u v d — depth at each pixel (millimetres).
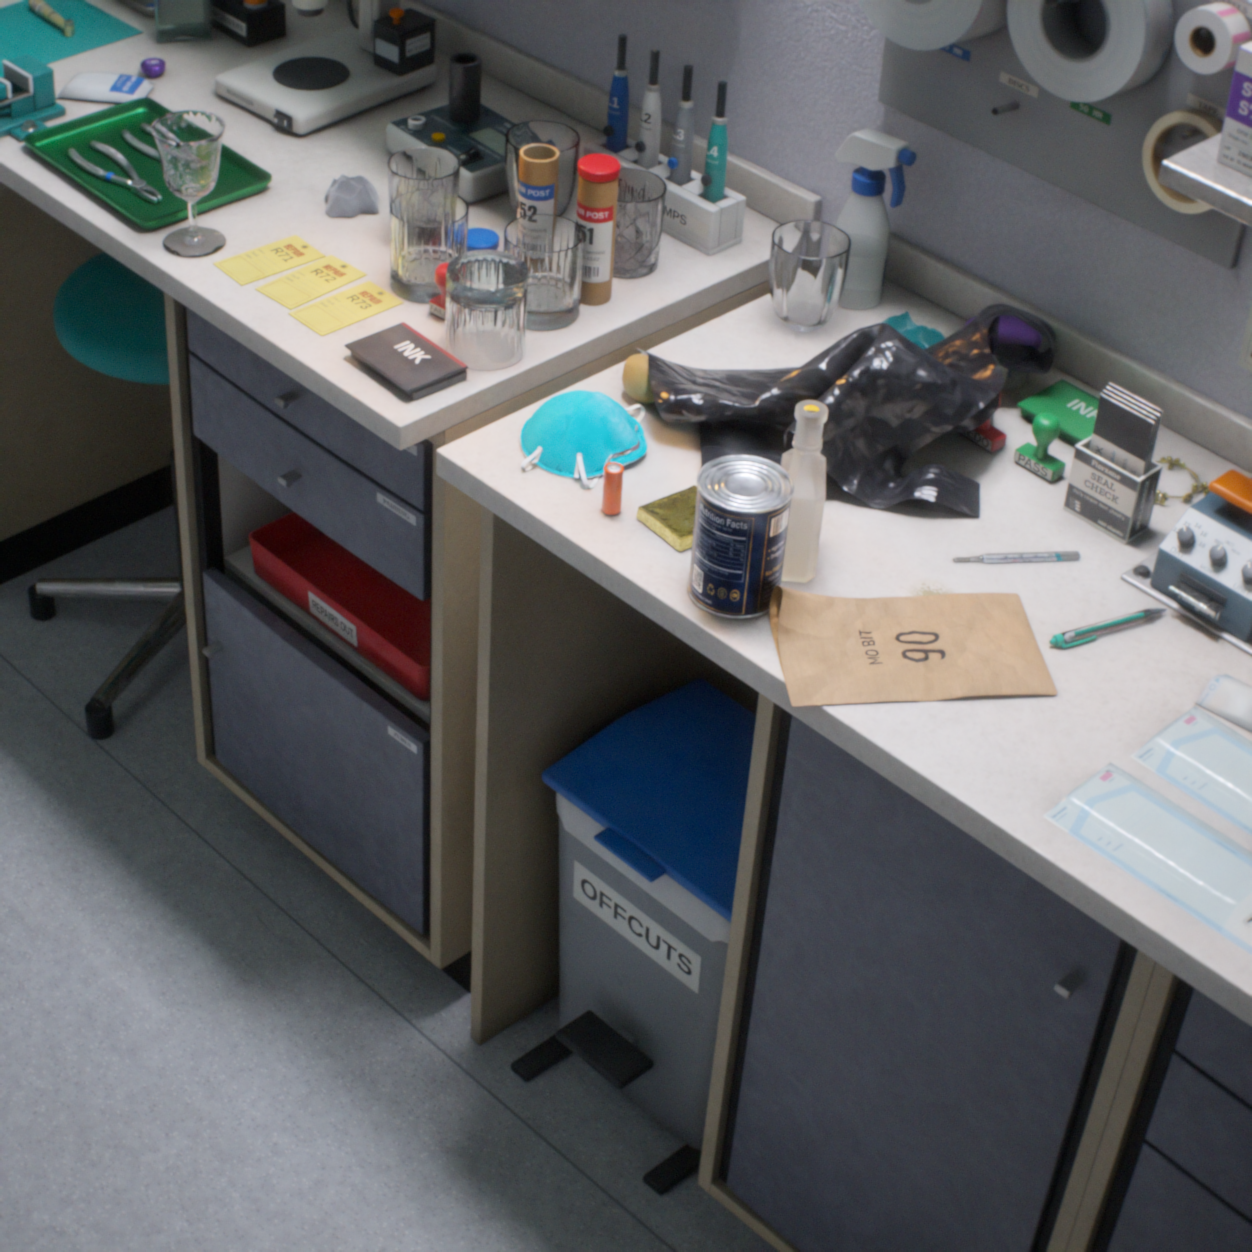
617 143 2657
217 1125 2724
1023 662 2028
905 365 2202
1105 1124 2019
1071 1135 2080
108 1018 2848
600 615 2570
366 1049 2830
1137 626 2092
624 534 2170
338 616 2753
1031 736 1965
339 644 2778
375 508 2511
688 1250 2610
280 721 2879
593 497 2214
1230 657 2062
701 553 2055
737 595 2060
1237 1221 1936
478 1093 2783
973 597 2104
